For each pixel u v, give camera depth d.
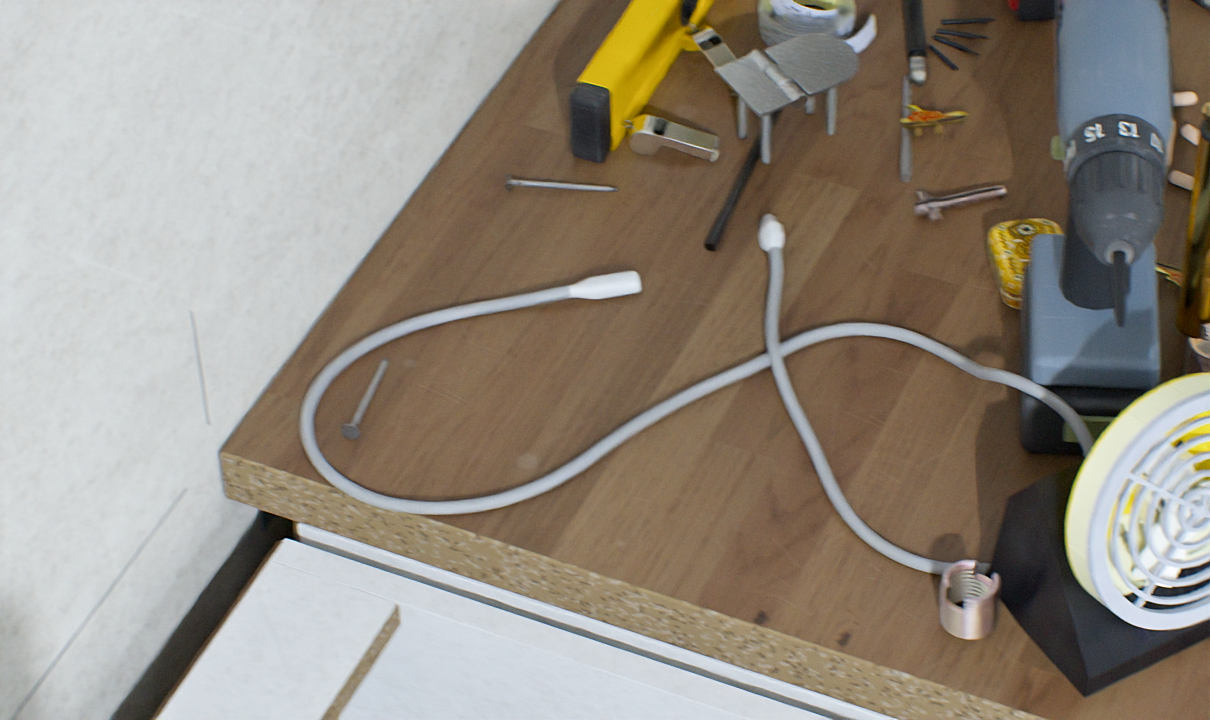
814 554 1.840
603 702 1.851
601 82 2.048
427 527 1.868
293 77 1.866
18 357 1.670
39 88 1.616
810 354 1.950
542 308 1.982
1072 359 1.844
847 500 1.868
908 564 1.828
